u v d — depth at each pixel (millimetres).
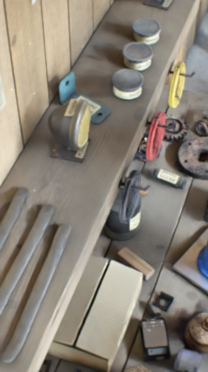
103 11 1647
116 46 1575
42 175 1307
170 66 1588
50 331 1113
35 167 1320
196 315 1532
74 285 1203
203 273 1635
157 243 1725
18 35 1150
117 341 1449
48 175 1307
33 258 1179
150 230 1752
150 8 1684
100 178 1302
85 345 1407
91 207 1255
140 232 1748
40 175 1307
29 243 1191
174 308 1597
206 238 1716
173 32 1615
